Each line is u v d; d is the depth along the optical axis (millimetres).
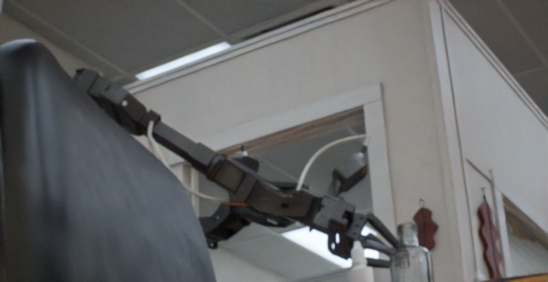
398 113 3480
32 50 824
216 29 4864
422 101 3446
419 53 3520
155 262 933
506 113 4116
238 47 3949
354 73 3636
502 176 3817
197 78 4027
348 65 3662
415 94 3470
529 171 4197
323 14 3785
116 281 825
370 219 1430
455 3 4769
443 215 3254
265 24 4843
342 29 3734
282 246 7653
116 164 933
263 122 3754
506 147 3977
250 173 1495
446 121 3374
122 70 5163
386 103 3520
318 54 3751
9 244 717
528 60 5292
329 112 3614
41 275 712
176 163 3909
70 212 754
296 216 1466
